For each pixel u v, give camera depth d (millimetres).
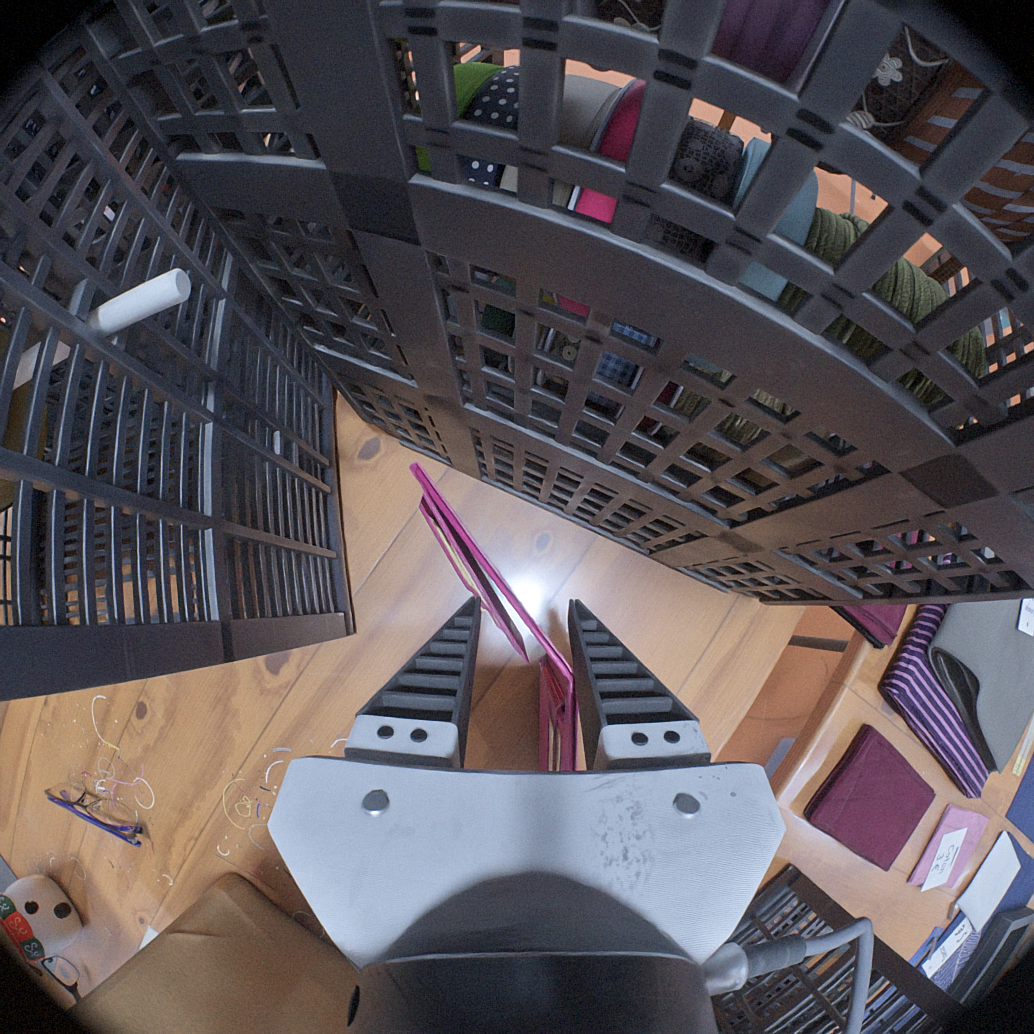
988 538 80
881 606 275
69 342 82
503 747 285
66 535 296
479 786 86
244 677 289
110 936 227
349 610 287
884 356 62
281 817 73
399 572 304
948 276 134
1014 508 65
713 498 167
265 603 187
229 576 165
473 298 110
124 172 86
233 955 180
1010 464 57
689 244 130
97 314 89
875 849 249
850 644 316
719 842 70
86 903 233
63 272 75
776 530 156
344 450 318
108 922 232
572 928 56
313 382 289
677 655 297
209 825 267
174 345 129
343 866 64
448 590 303
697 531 212
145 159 98
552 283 88
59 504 78
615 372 249
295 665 292
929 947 229
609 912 58
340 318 154
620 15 60
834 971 144
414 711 123
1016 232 54
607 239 70
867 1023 93
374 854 68
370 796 80
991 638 222
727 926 54
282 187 83
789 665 1026
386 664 294
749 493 144
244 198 91
